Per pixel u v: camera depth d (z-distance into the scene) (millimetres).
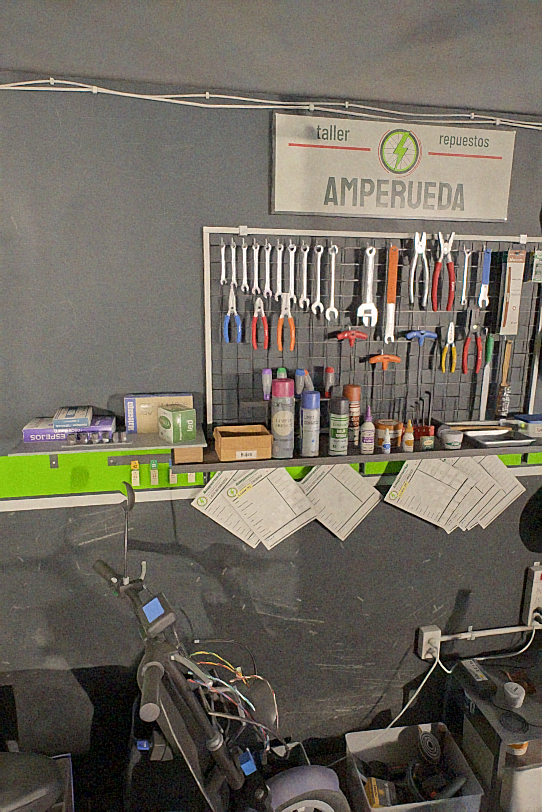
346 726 2093
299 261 1639
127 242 1540
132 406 1543
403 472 1820
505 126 1689
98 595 1762
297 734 2053
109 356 1600
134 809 1655
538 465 2002
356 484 1822
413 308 1748
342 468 1797
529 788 1837
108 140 1472
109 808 1882
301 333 1704
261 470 1726
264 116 1539
